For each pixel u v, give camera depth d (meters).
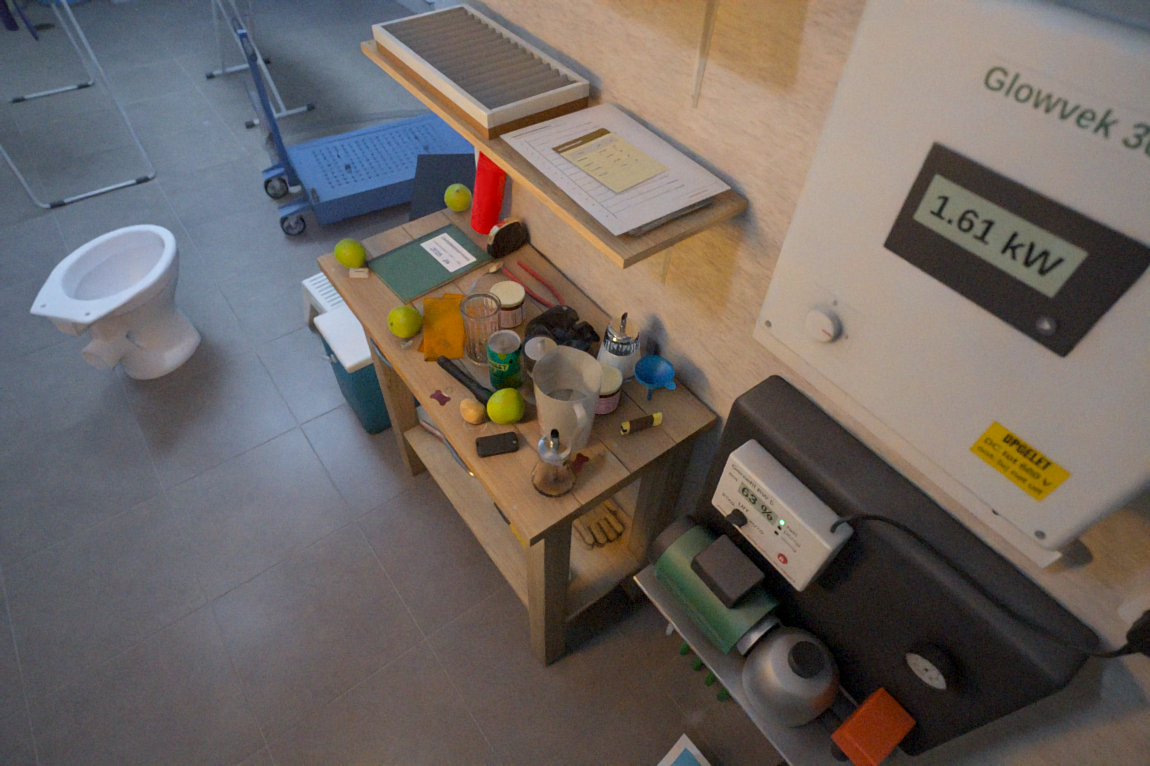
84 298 2.234
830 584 1.023
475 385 1.240
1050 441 0.580
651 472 1.425
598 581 1.683
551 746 1.650
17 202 3.035
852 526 0.919
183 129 3.507
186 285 2.710
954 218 0.557
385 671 1.753
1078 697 0.872
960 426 0.649
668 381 1.187
